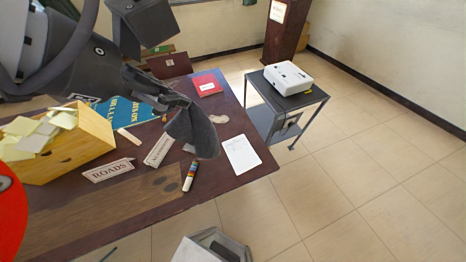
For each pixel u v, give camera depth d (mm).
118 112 921
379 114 1790
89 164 693
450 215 1104
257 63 2721
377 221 1096
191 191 597
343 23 2224
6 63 84
